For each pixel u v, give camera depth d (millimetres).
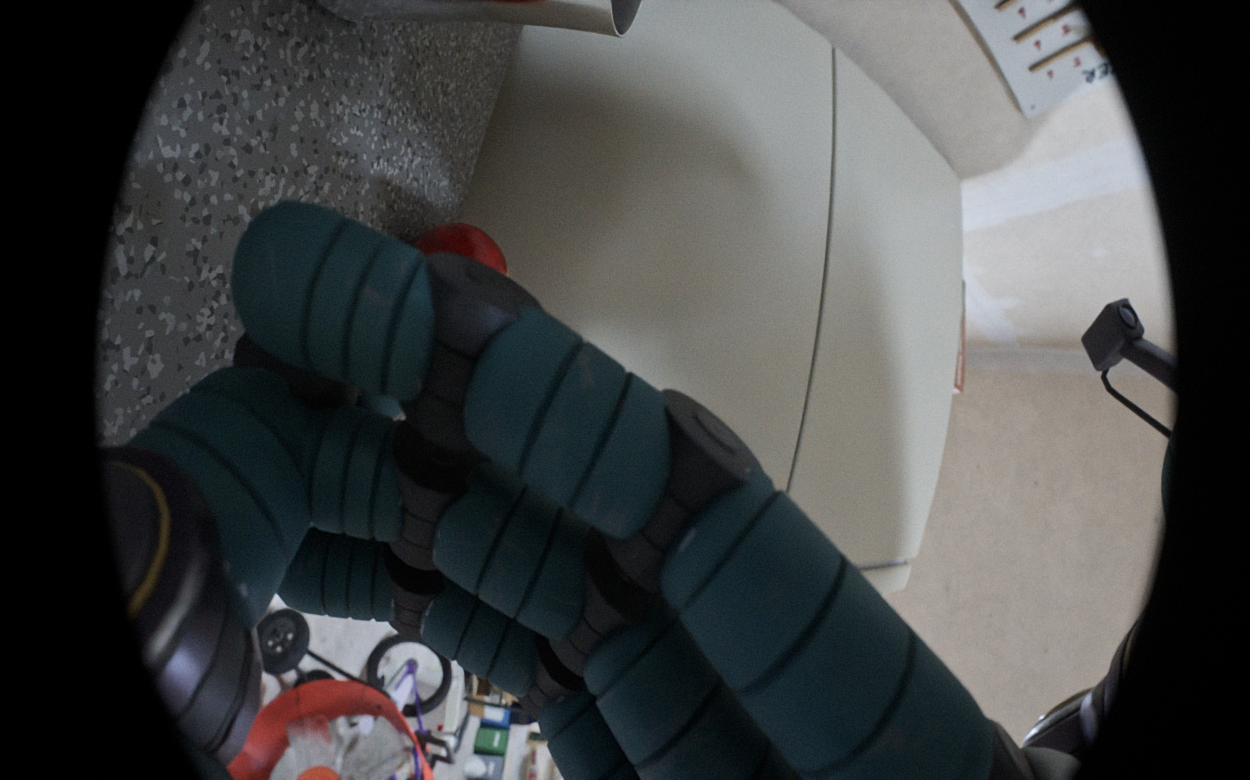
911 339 368
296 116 55
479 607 71
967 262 628
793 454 334
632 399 51
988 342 960
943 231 377
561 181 263
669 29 267
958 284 395
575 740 60
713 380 306
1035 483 722
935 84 296
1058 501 601
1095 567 378
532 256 264
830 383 337
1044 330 626
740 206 298
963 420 1149
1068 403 611
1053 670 417
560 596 58
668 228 285
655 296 288
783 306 316
